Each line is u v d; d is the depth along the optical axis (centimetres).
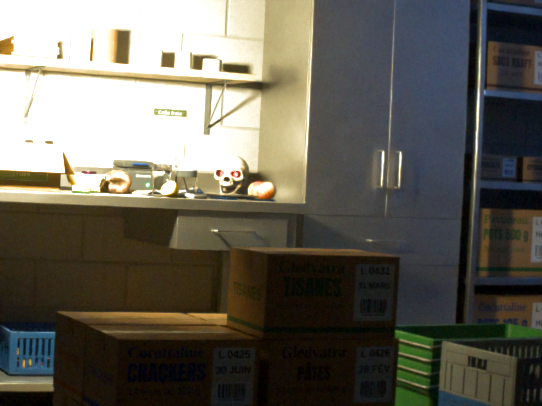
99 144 549.5
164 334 329.0
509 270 563.3
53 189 480.7
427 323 545.1
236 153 569.8
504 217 562.9
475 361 423.5
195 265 562.7
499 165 571.4
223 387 324.5
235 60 570.3
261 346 332.8
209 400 323.2
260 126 572.2
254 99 573.0
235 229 492.6
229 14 569.8
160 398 318.8
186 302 561.0
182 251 560.8
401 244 541.3
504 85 564.5
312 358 331.5
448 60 550.3
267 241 496.9
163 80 559.3
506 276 563.1
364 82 536.7
